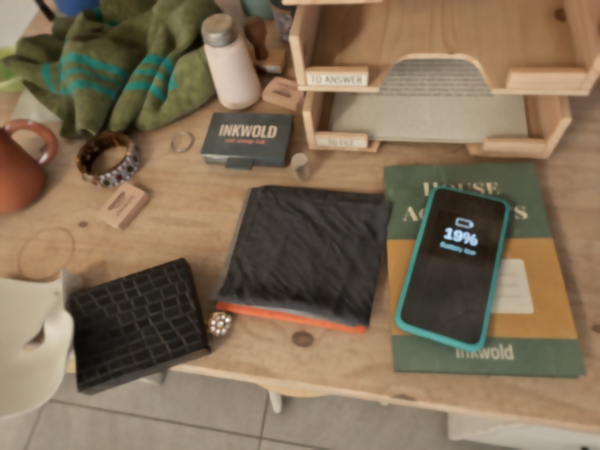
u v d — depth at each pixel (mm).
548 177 448
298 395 655
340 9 464
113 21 635
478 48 409
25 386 395
